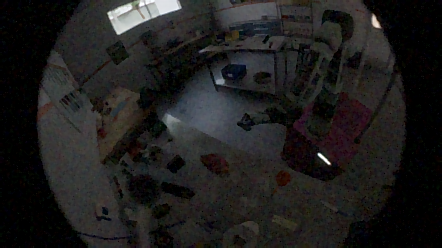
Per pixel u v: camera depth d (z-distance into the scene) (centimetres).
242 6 292.6
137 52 235.1
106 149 75.4
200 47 378.8
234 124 178.7
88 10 95.3
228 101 216.3
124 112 107.1
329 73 43.1
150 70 271.3
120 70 218.1
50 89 37.4
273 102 187.1
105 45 168.0
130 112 101.6
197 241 24.1
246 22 292.2
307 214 28.9
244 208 36.4
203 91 260.4
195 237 25.0
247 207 36.3
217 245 28.9
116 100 148.2
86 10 91.4
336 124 69.0
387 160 64.0
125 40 200.0
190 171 52.7
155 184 7.0
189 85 298.5
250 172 46.0
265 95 202.5
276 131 152.3
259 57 312.4
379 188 54.0
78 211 18.5
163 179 52.7
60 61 82.8
